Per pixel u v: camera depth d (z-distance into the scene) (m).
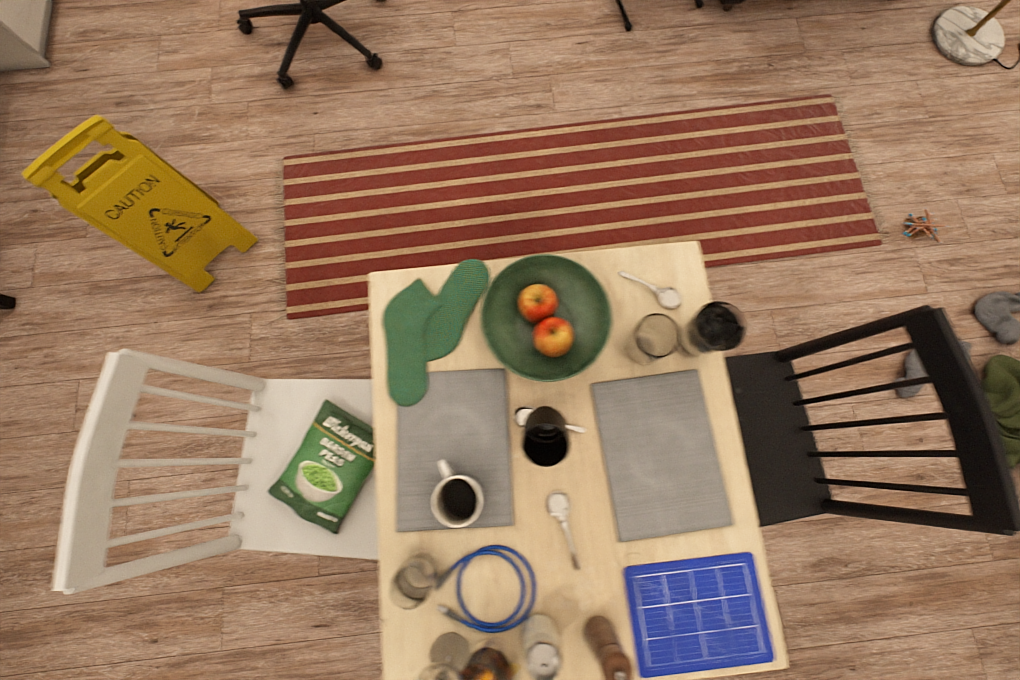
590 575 0.895
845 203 1.884
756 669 0.859
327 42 2.065
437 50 2.056
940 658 1.517
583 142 1.946
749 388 1.263
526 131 1.958
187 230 1.603
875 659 1.516
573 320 1.001
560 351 0.936
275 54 2.050
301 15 1.942
